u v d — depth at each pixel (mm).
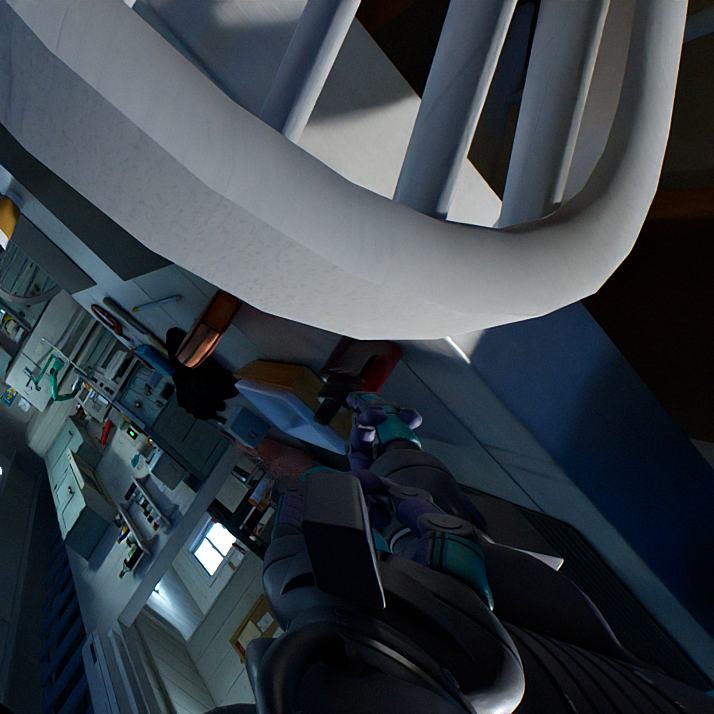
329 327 88
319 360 323
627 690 90
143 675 1811
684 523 234
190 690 2196
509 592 119
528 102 114
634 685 91
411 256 69
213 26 172
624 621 311
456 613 80
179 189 62
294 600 100
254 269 72
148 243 76
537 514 275
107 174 67
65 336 4110
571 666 96
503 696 71
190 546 5095
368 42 178
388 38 603
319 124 182
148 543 2158
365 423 199
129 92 56
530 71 117
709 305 306
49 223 573
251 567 2527
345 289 70
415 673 70
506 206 110
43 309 4207
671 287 314
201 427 1987
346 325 85
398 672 69
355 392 222
